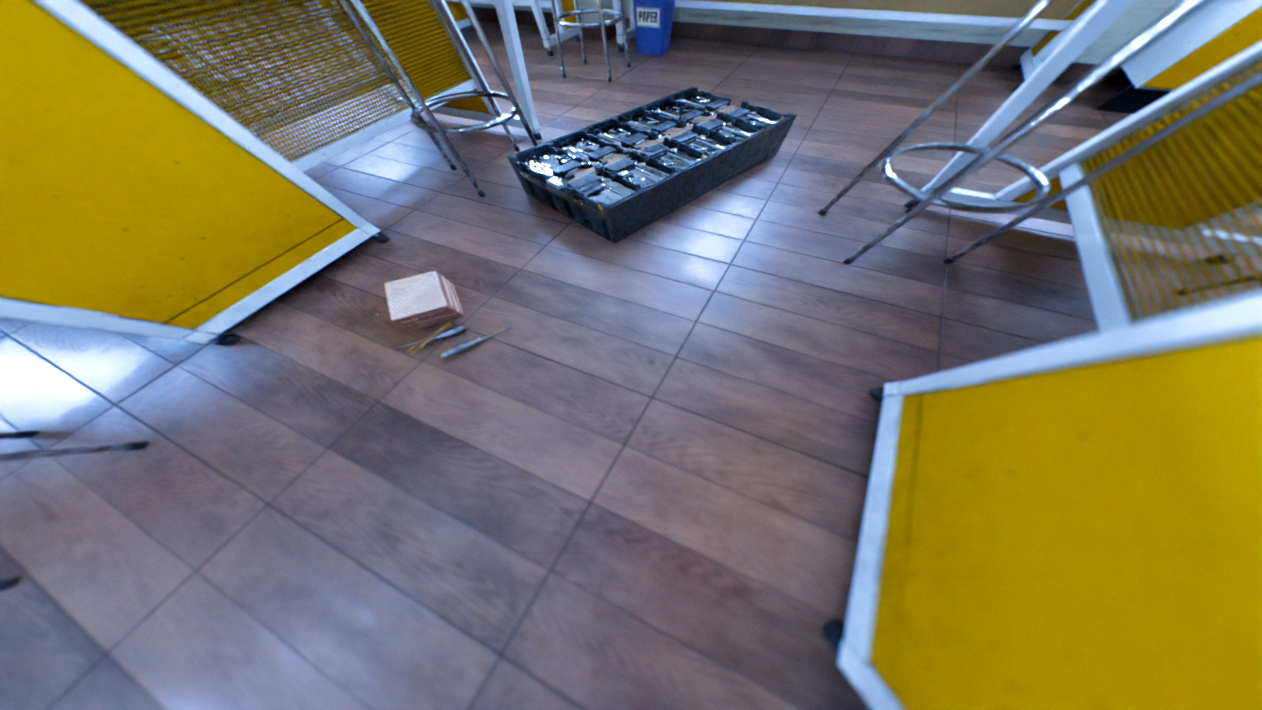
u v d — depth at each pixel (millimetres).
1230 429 185
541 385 633
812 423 575
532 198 994
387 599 453
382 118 890
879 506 441
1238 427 182
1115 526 212
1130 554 200
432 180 1069
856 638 372
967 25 1405
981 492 313
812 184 993
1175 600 176
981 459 330
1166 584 181
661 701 390
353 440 582
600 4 1234
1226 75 498
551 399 616
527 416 598
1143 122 579
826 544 474
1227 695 150
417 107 873
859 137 1148
